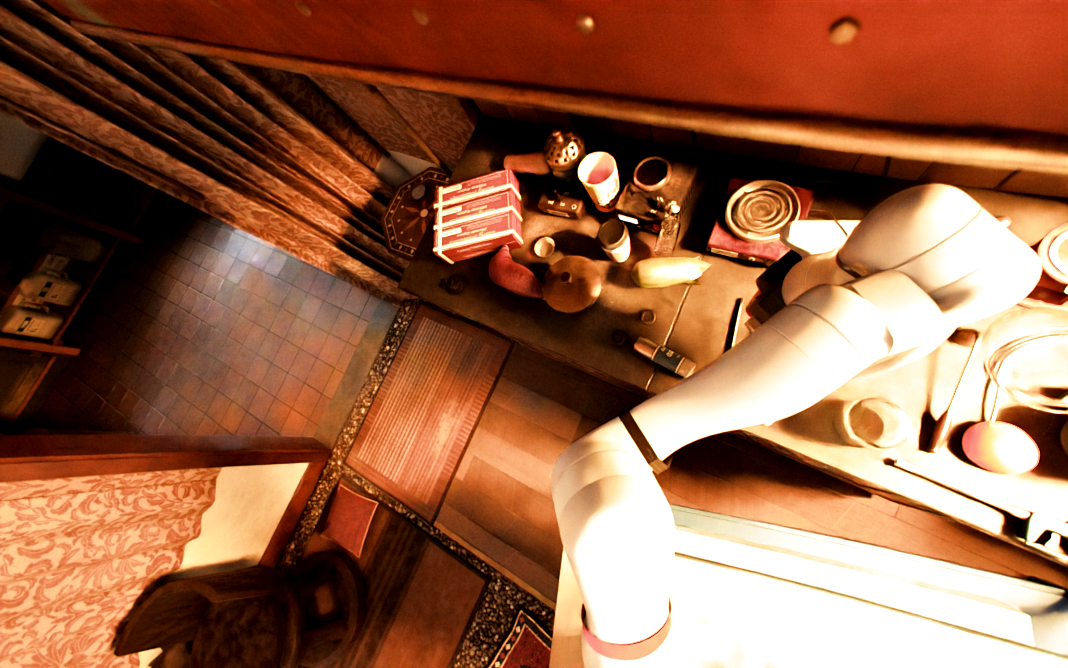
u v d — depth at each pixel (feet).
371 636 6.160
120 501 4.749
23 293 9.641
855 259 1.083
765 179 2.898
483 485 6.158
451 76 0.705
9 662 4.539
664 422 1.188
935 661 2.192
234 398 8.359
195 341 9.184
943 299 0.963
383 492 6.694
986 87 0.390
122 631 5.281
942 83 0.399
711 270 2.873
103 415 9.579
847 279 1.227
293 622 5.150
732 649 2.465
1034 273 0.917
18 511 4.118
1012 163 0.423
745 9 0.405
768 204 2.672
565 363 5.743
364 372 7.411
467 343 6.818
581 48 0.532
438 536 6.214
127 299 10.405
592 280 2.873
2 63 2.991
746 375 1.048
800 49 0.419
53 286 9.888
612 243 2.790
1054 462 2.107
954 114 0.422
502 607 5.676
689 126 0.548
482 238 3.345
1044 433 2.141
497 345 6.623
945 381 2.307
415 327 7.250
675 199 2.857
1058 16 0.329
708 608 2.549
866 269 1.078
